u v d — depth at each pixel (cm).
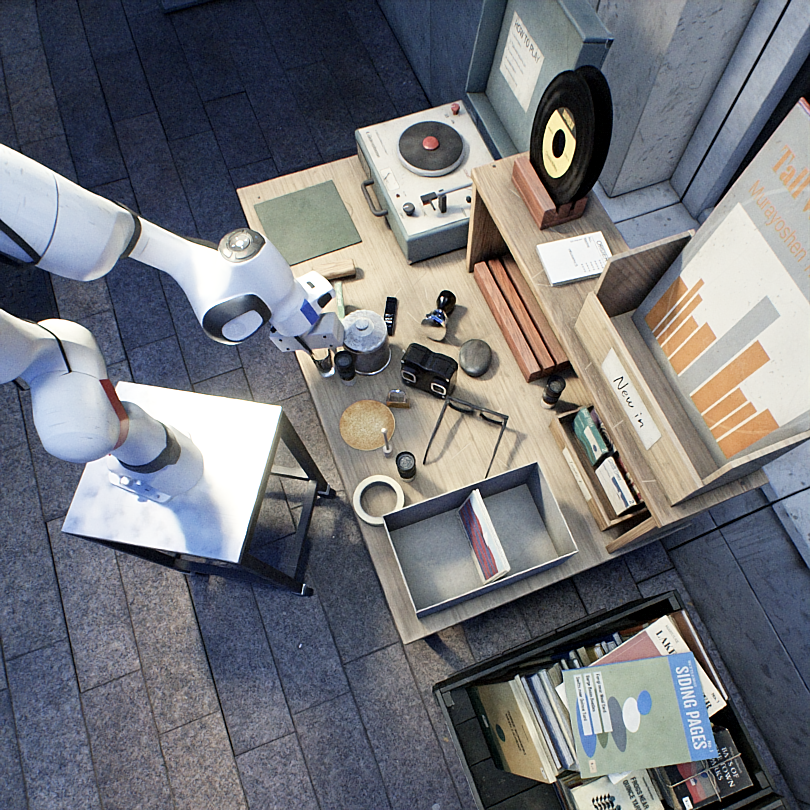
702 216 133.2
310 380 104.3
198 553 107.3
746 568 136.8
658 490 73.6
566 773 106.0
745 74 108.2
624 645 96.4
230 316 75.4
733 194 59.8
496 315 107.2
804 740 140.0
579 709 92.6
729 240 61.8
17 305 196.5
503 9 102.1
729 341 65.9
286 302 80.2
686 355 72.8
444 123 111.7
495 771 117.0
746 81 108.4
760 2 99.8
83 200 56.7
